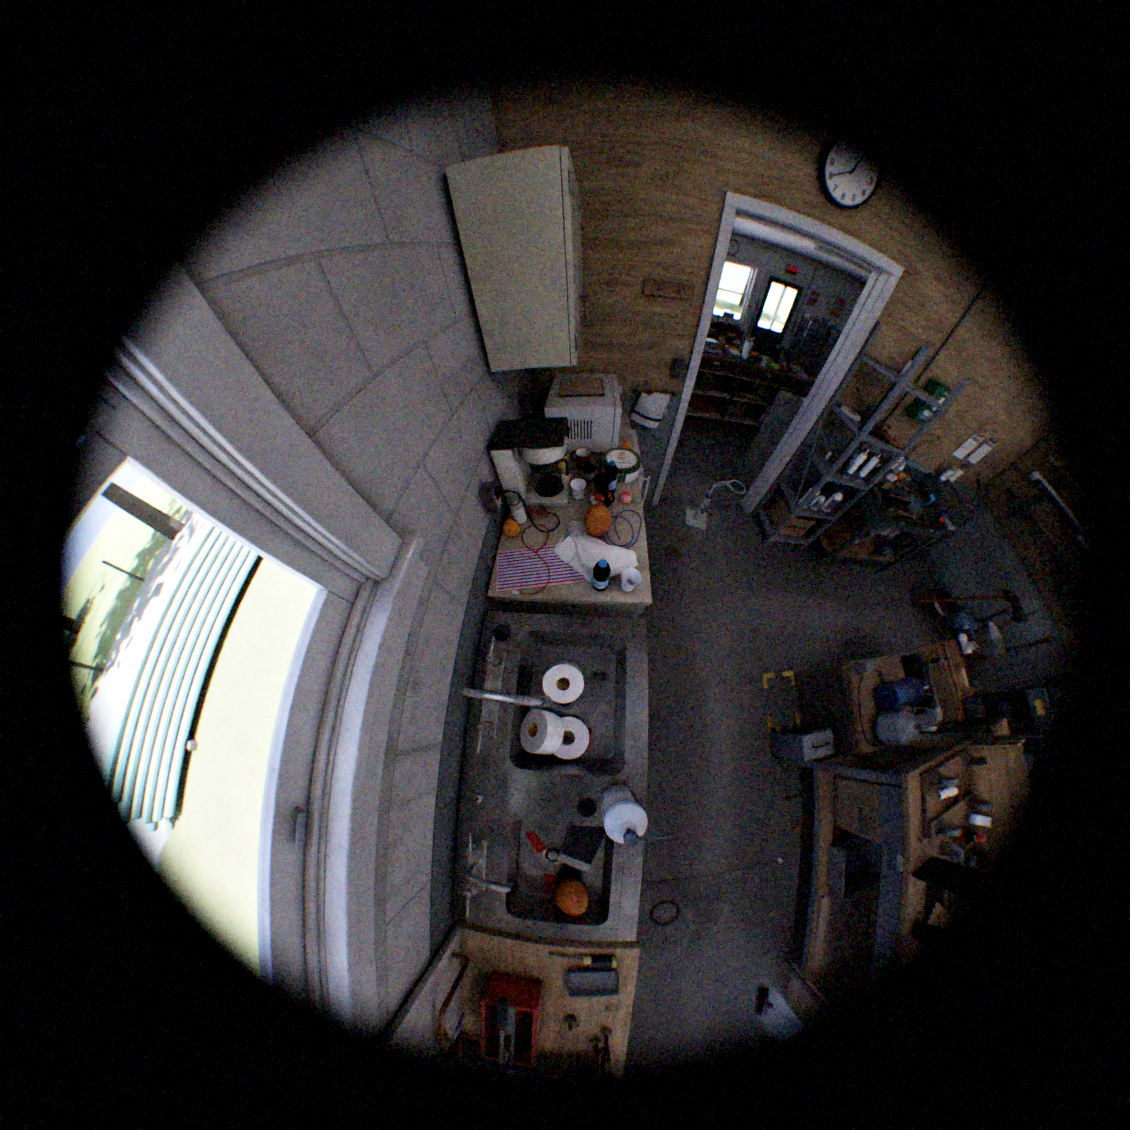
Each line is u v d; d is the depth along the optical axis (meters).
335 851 0.187
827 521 1.616
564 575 0.924
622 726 0.745
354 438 0.302
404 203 0.187
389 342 0.312
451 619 0.665
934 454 1.053
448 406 0.554
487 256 0.401
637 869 0.488
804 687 1.360
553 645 1.005
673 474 2.441
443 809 0.519
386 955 0.171
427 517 0.536
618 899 0.442
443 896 0.403
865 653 1.474
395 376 0.354
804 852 0.881
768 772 1.198
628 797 0.523
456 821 0.570
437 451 0.542
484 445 0.805
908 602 1.631
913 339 0.554
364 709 0.296
